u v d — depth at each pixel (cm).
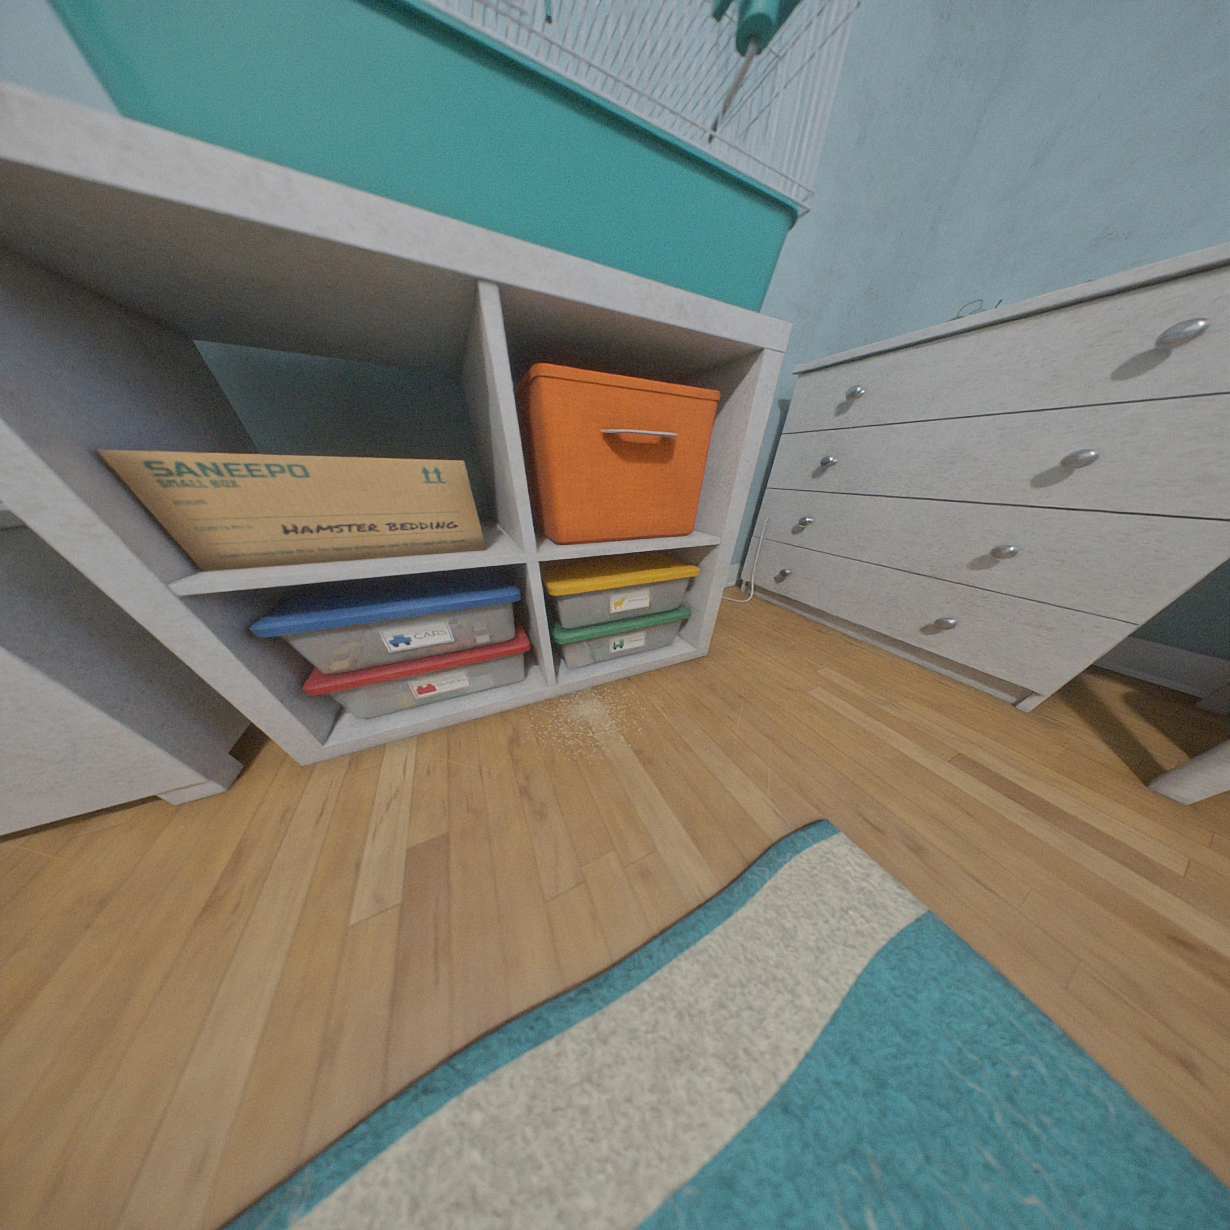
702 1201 19.5
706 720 58.3
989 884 35.7
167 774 38.4
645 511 52.0
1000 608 60.3
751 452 50.9
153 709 37.1
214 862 36.0
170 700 39.2
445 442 65.1
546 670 58.7
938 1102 22.8
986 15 64.2
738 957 29.3
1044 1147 21.3
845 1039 25.2
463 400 62.7
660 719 58.2
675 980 27.9
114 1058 24.1
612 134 27.1
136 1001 26.7
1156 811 44.1
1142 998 28.1
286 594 49.0
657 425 44.9
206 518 32.2
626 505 49.9
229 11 18.6
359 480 35.6
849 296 84.6
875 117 65.7
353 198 23.3
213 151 20.2
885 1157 21.0
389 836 38.9
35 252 26.1
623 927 31.7
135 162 19.4
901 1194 19.9
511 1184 19.8
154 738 36.3
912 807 43.8
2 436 22.6
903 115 67.6
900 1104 22.7
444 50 21.9
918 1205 19.6
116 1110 22.2
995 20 65.3
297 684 45.5
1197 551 42.6
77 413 27.2
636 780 46.7
